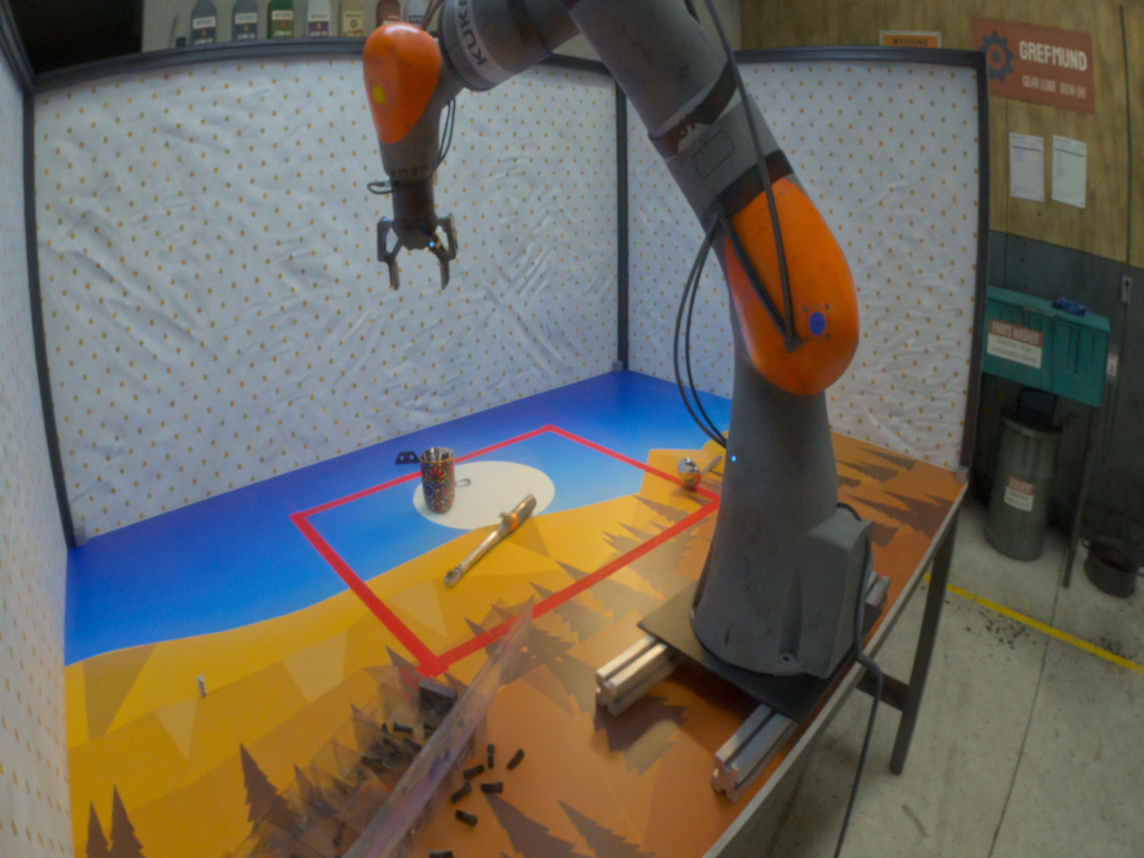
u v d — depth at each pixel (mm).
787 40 3597
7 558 566
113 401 1212
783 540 763
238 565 1143
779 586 769
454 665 908
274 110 1363
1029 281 2627
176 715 764
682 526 1260
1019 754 1481
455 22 794
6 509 604
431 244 1061
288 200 1434
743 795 666
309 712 805
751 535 785
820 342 659
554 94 1917
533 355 2038
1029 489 2381
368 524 1302
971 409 1327
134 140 1143
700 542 1200
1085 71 2069
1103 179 2127
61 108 1000
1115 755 1293
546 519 1310
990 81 2577
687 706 812
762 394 816
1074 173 2271
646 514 1313
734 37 3817
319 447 1603
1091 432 2011
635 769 722
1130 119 1902
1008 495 2485
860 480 1402
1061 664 1765
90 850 528
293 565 1151
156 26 1752
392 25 882
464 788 691
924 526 1179
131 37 3329
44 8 2248
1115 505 2305
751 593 786
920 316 1428
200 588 1062
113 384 1207
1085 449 2341
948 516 1223
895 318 1488
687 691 839
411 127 939
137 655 868
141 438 1273
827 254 655
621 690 800
